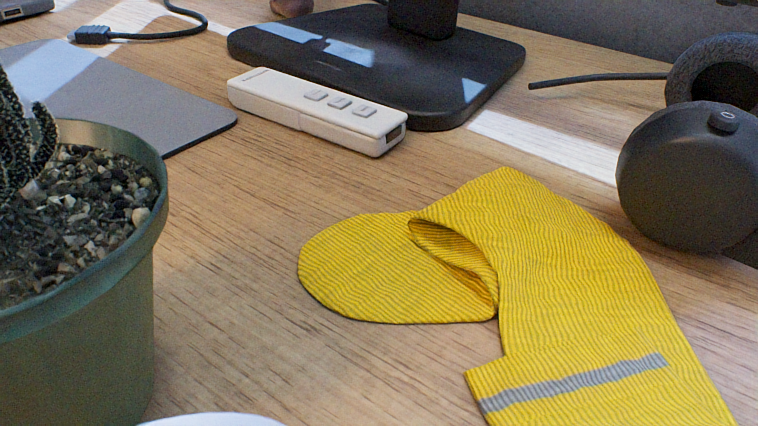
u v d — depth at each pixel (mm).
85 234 155
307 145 354
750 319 248
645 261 277
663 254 283
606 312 243
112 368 163
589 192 326
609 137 385
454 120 377
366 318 235
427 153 354
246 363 215
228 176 321
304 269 256
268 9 581
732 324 245
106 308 148
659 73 408
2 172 138
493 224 264
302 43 464
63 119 189
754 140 244
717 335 239
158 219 153
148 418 194
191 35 507
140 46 478
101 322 149
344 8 550
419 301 243
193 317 233
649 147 259
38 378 142
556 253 268
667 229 271
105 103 379
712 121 244
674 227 269
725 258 283
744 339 238
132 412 185
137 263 146
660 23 514
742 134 244
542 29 578
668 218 268
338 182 321
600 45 553
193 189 308
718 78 393
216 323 231
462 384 212
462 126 387
